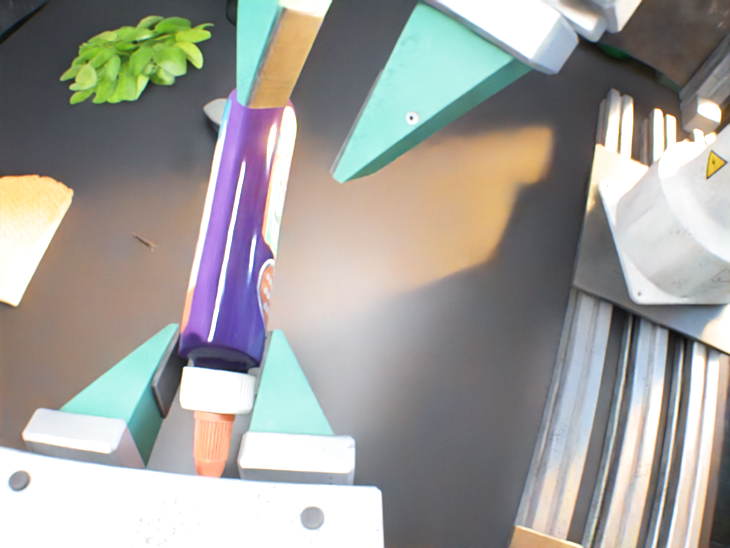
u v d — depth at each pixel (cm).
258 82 12.9
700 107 51.2
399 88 10.6
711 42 50.9
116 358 33.9
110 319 35.1
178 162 42.3
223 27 51.4
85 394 13.4
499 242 42.6
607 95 51.1
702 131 52.8
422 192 44.0
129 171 41.3
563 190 46.4
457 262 41.2
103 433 11.9
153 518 9.9
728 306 38.6
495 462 34.1
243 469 11.8
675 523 30.3
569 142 49.6
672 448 34.7
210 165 42.5
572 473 31.3
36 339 33.5
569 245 43.5
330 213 41.8
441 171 45.4
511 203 44.8
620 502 30.7
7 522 9.0
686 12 50.4
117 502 10.1
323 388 35.1
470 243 42.2
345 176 12.3
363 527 10.3
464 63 9.6
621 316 40.9
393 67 10.5
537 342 38.8
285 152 17.3
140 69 44.7
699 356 36.7
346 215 41.9
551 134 49.8
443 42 9.6
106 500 10.1
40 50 47.3
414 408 35.2
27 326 33.8
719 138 30.2
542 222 44.3
